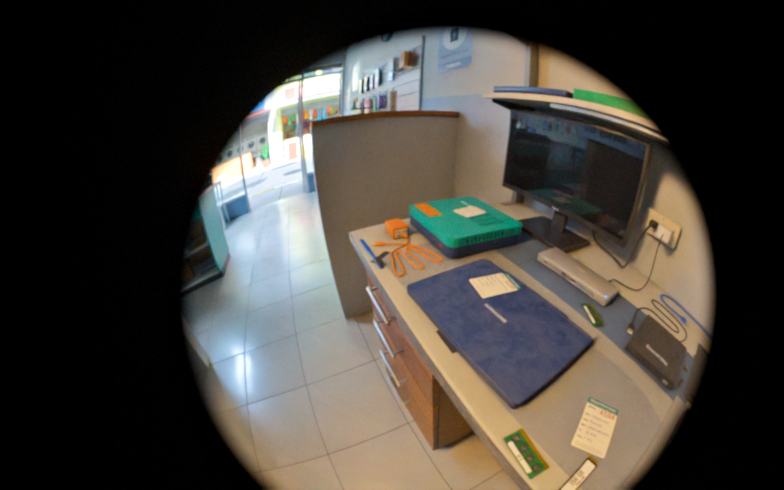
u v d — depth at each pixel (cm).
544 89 47.4
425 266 58.8
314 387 112.6
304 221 273.3
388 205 125.5
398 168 116.1
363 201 116.8
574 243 70.9
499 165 103.6
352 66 231.0
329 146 91.3
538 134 64.6
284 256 209.2
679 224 47.0
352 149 98.1
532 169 72.6
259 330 137.2
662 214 50.3
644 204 55.8
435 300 47.0
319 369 121.5
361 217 121.3
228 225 289.0
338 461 85.1
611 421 29.4
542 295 52.4
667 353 36.7
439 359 39.0
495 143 100.1
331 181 101.9
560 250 63.9
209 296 158.1
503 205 95.2
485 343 39.5
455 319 43.4
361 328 146.9
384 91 173.1
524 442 28.3
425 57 110.7
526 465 25.7
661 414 28.4
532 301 47.9
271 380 110.9
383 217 128.0
